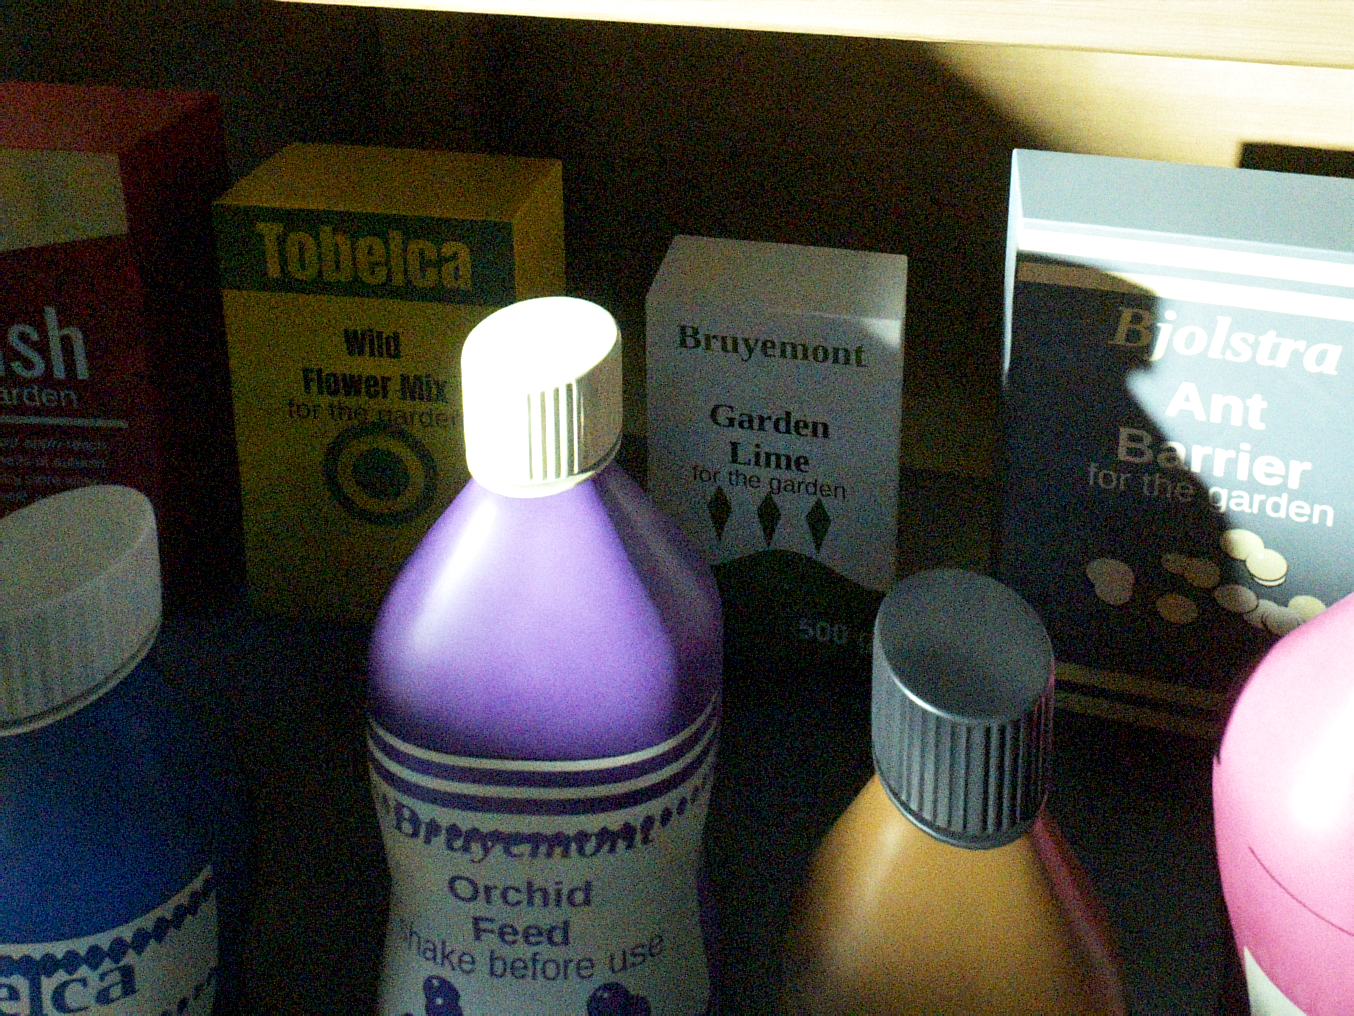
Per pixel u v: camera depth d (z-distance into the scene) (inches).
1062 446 17.57
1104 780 18.34
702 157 24.67
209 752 12.47
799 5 4.88
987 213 24.07
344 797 18.04
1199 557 17.75
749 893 16.78
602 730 11.70
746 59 23.84
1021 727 9.94
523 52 24.54
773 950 16.20
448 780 11.94
